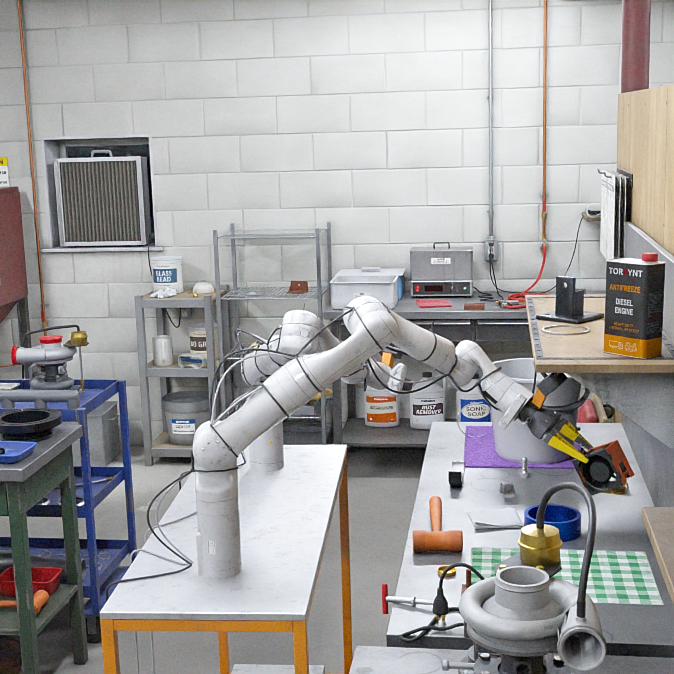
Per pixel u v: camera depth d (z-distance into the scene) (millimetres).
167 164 6272
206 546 2409
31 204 6431
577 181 5974
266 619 2240
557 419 2531
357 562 4772
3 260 6127
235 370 6450
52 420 3648
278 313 6348
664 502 2565
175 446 6217
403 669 1963
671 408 2366
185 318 6383
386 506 5449
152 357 6505
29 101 6315
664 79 5812
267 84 6108
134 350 6514
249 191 6238
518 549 2486
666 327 2530
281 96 6114
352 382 2992
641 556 2426
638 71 3659
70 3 6176
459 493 2869
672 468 2446
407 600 2217
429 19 5922
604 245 3677
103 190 6369
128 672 3872
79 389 4213
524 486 2908
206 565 2418
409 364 6297
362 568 4707
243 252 6308
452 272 5917
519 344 6187
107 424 6242
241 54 6097
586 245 6031
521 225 6061
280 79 6093
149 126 6246
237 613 2243
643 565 2378
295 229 6196
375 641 4046
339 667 3862
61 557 4393
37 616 3633
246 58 6101
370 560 4789
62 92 6278
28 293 6538
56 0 6183
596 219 5686
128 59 6195
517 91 5929
